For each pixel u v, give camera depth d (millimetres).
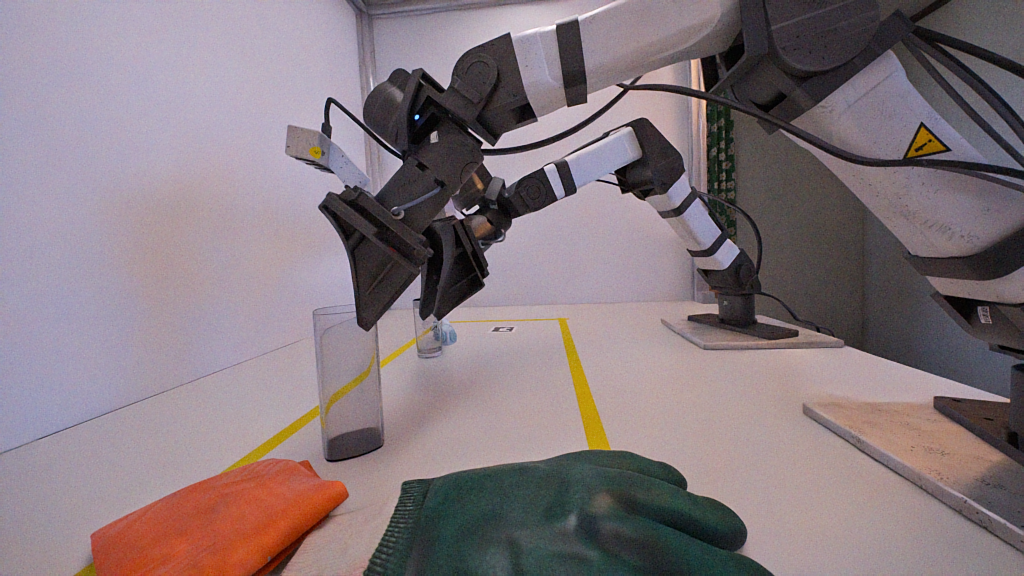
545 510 204
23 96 401
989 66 1753
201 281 599
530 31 302
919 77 2081
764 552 214
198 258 595
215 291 623
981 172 242
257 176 726
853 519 236
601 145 581
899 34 233
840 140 265
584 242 1162
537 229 1174
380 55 1192
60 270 426
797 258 2554
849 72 244
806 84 253
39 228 409
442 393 478
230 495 259
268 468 290
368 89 1161
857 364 515
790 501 254
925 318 2101
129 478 319
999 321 260
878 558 207
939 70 1975
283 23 820
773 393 431
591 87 321
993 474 254
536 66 301
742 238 2589
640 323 843
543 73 301
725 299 699
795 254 2554
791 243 2553
